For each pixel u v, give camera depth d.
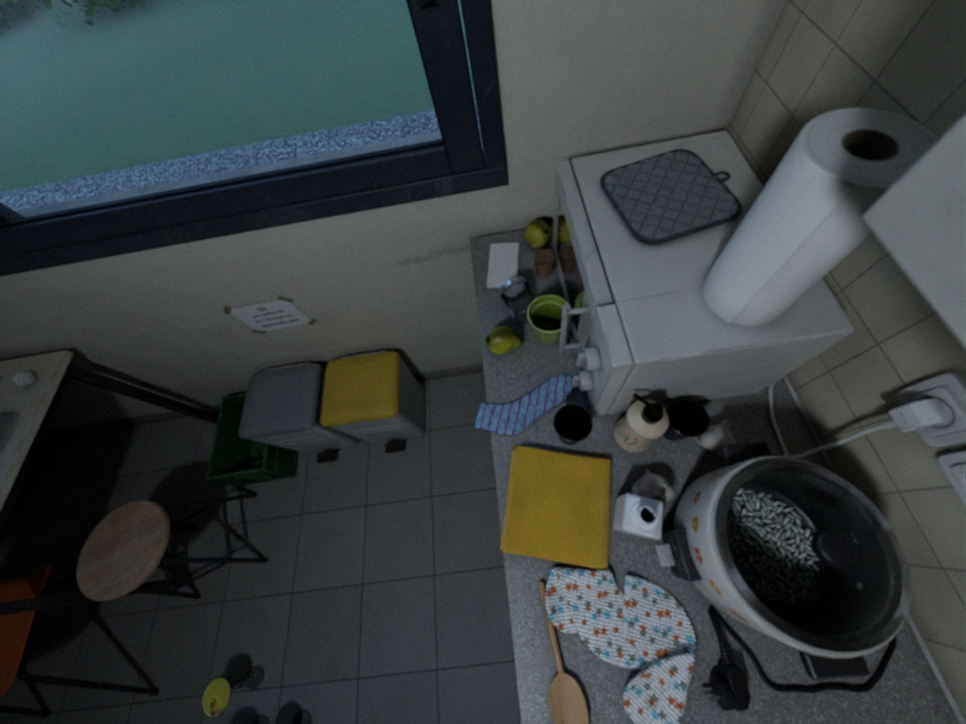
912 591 0.530
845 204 0.316
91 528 1.684
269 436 1.381
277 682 1.346
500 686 1.268
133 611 1.509
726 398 0.714
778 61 0.619
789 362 0.559
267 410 1.373
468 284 1.182
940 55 0.405
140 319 1.147
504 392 0.773
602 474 0.664
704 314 0.512
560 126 0.749
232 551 1.568
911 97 0.438
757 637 0.552
